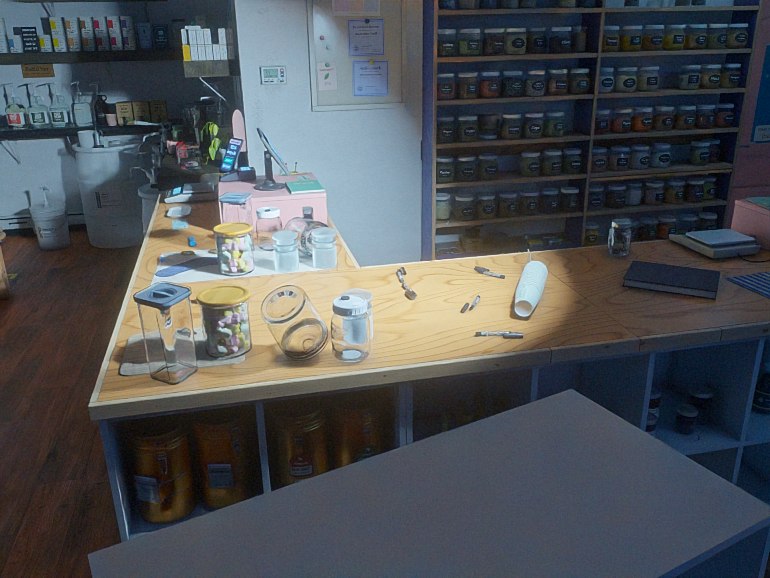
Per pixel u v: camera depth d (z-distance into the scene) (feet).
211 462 6.109
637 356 6.718
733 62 14.197
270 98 12.732
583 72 13.115
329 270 8.258
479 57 12.518
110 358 6.166
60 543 8.621
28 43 19.141
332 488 3.163
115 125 20.177
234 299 5.934
